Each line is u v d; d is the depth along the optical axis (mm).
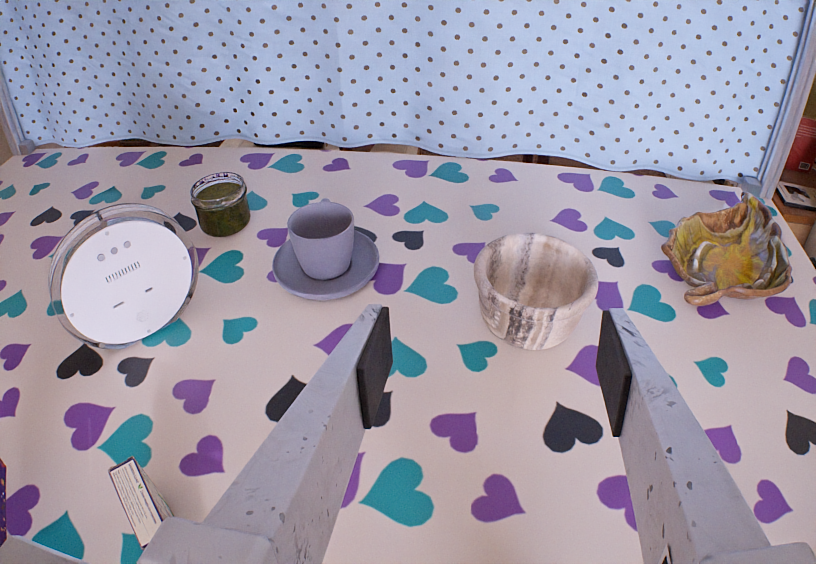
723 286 657
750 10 685
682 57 774
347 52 852
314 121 964
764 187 839
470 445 503
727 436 493
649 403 103
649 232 768
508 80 849
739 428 499
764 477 450
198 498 452
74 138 1009
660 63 782
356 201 828
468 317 636
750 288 626
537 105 886
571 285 617
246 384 558
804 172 1543
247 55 875
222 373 569
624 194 849
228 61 903
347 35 833
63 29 860
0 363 563
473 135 908
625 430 119
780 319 621
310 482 93
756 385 541
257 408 534
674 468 84
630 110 832
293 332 618
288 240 718
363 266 693
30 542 59
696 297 594
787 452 469
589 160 920
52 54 885
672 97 823
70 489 445
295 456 95
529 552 417
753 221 761
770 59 740
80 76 930
